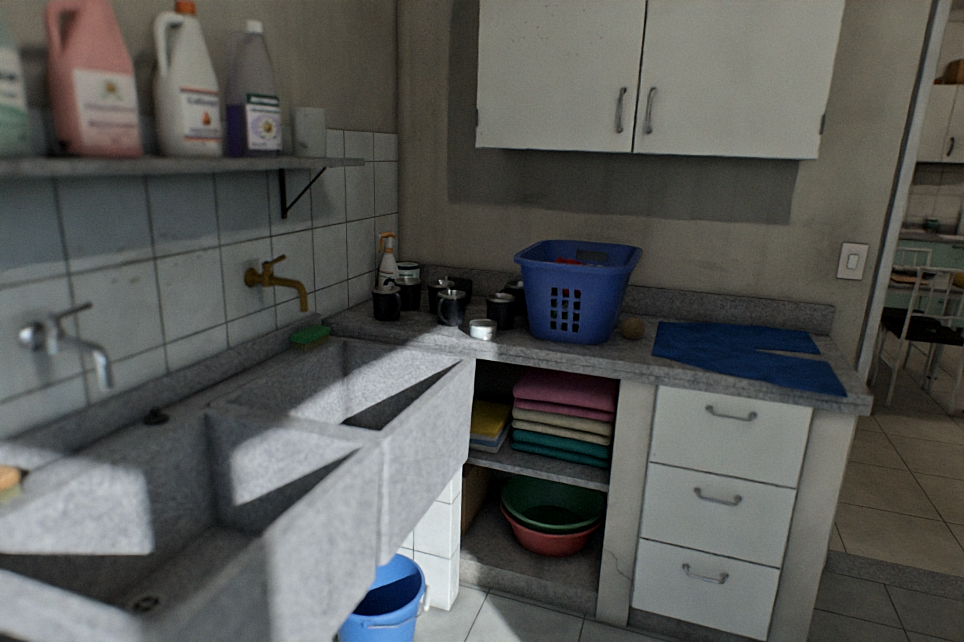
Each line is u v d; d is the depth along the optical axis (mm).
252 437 1344
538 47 1817
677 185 2068
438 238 2404
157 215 1330
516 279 2319
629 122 1787
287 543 972
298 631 1050
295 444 1309
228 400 1443
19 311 1075
